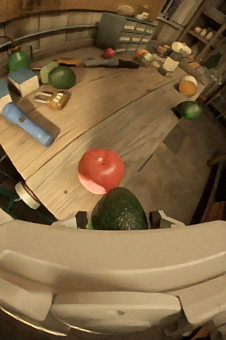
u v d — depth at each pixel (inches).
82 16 11.80
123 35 17.62
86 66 15.68
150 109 15.59
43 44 12.84
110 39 16.55
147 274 2.05
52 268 2.06
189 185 57.82
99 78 15.41
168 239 2.97
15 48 8.05
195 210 54.27
